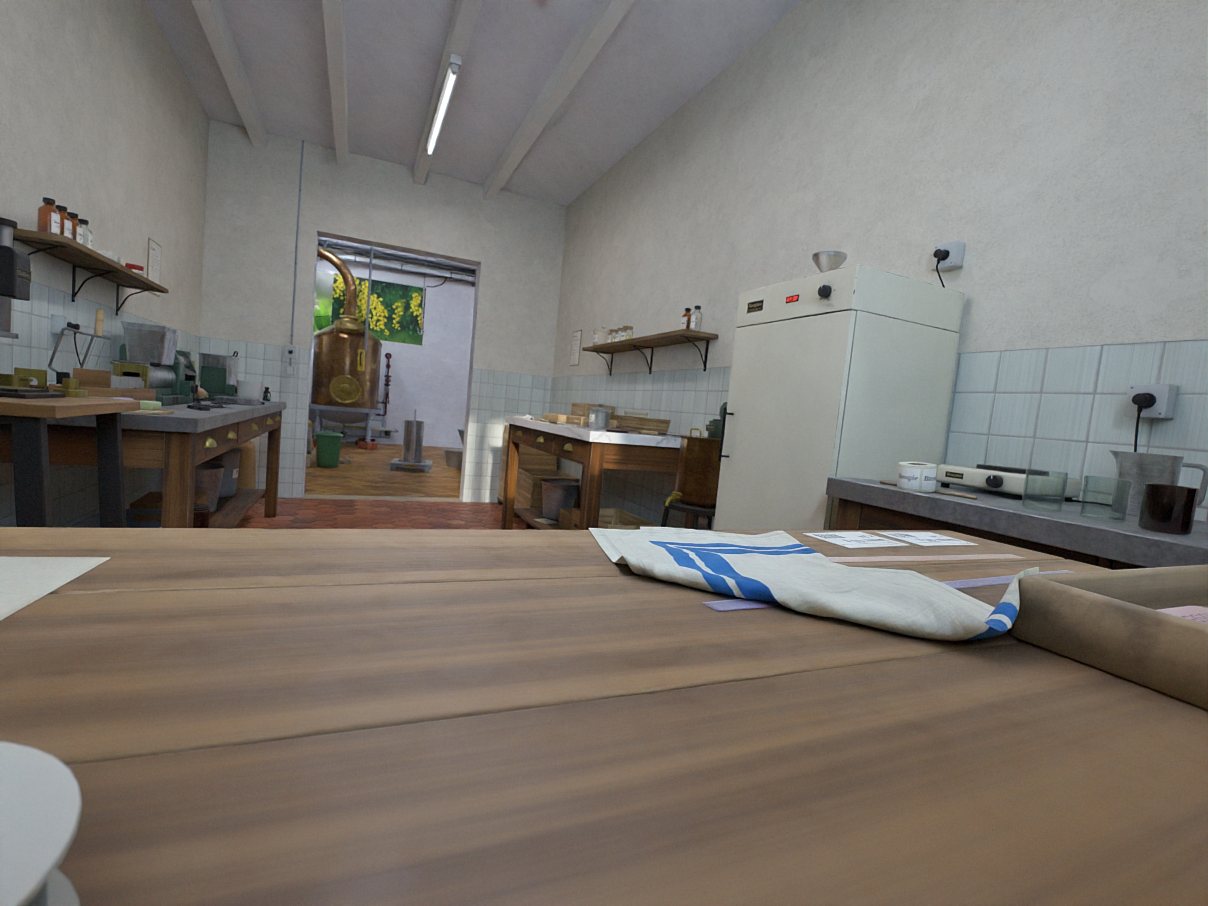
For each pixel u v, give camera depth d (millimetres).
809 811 170
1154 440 1356
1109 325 1452
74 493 2596
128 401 1595
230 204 4457
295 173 4609
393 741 185
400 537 450
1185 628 273
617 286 4333
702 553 444
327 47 3076
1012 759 209
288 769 167
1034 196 1635
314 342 9222
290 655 237
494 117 3943
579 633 291
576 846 148
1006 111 1719
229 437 2429
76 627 243
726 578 375
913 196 2007
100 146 2626
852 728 221
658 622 318
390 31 3093
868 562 520
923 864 152
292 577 333
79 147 2436
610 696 232
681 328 3159
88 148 2515
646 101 3563
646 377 3815
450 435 11362
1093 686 282
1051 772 202
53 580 291
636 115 3742
